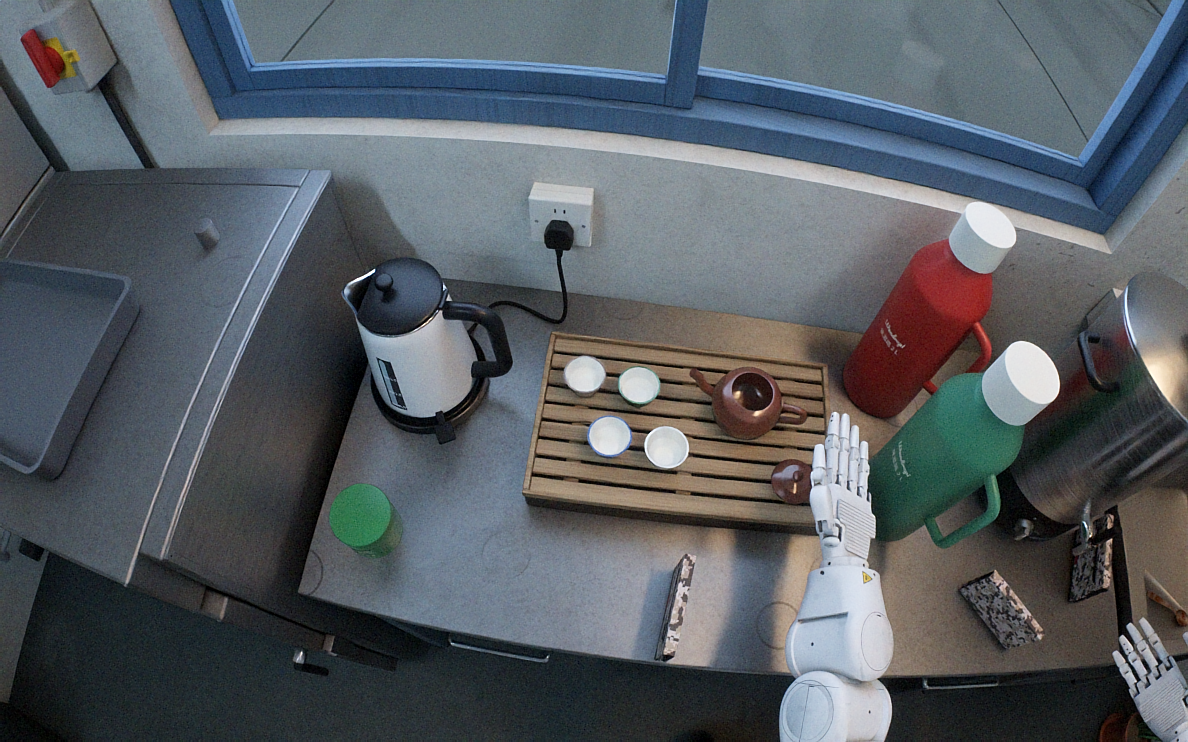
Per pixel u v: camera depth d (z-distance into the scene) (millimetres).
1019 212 754
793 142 750
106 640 1381
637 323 1001
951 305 685
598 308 1015
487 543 817
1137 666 584
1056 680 1214
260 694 1362
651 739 1356
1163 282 569
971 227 621
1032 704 1337
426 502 844
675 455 827
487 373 876
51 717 1229
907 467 684
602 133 791
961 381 615
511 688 1417
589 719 1381
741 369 832
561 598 782
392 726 1351
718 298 994
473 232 942
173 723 1289
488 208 893
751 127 743
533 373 952
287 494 778
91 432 577
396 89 774
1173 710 494
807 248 862
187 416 596
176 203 761
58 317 655
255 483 694
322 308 828
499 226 923
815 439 849
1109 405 574
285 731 1319
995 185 728
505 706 1393
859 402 917
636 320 1004
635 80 727
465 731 1356
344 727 1340
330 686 1392
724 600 781
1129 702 1294
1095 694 1325
